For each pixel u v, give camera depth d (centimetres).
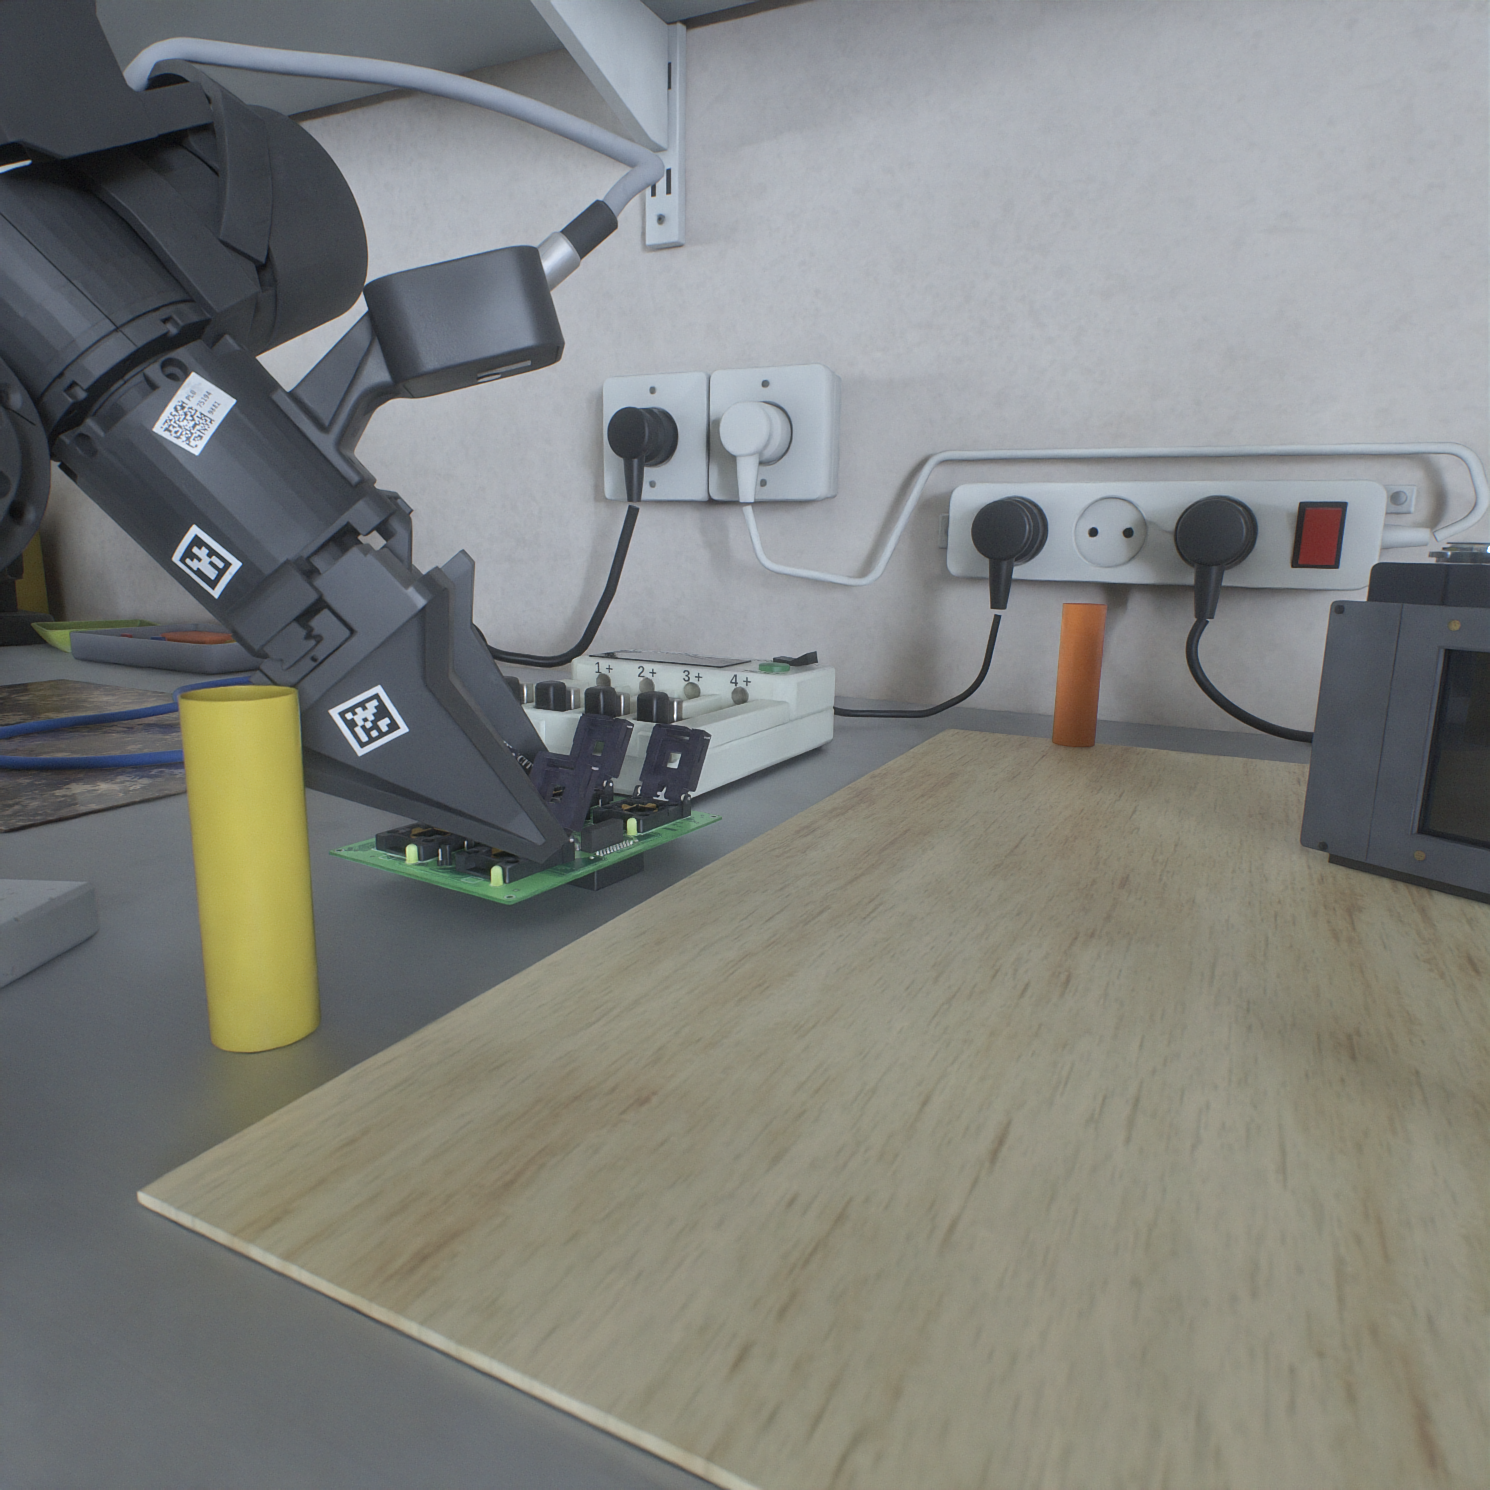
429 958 24.8
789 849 33.3
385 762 25.4
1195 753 49.9
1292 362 54.7
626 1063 19.5
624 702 41.7
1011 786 42.5
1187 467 57.8
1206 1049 20.5
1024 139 58.8
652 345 71.9
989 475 62.8
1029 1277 14.0
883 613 67.4
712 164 67.6
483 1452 11.5
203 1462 11.3
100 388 24.6
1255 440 56.1
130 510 25.3
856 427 66.2
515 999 22.2
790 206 65.7
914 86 61.0
